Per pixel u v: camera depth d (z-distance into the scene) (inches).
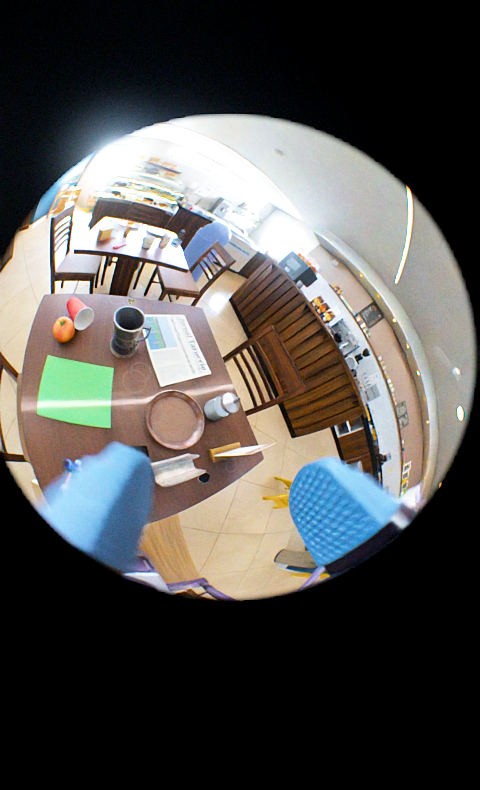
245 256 130.56
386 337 92.51
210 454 16.42
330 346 60.50
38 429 5.31
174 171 72.64
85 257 27.52
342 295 121.95
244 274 155.75
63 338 10.25
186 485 12.91
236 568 15.42
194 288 54.49
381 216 22.54
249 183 111.58
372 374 103.86
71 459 6.83
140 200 53.74
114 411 12.73
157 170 62.71
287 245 158.65
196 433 16.98
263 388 80.39
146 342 19.08
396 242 27.18
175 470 13.26
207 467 15.67
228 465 17.37
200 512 30.32
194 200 123.19
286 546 29.46
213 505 33.96
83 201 46.33
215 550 21.13
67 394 9.47
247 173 81.21
